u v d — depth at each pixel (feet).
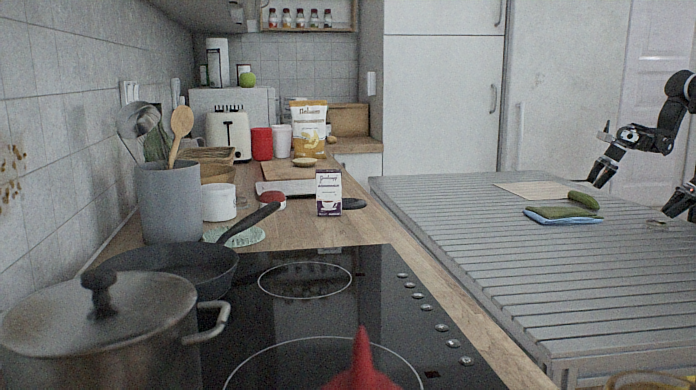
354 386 0.814
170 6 5.571
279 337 2.110
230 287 2.608
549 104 8.193
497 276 3.834
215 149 5.806
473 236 4.764
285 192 4.511
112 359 1.354
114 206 3.605
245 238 3.399
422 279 2.740
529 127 8.223
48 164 2.494
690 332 2.987
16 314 1.502
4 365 1.397
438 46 7.912
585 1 7.912
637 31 14.148
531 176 7.473
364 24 8.981
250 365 1.909
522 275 3.863
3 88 2.080
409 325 2.202
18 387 1.369
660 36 14.305
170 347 1.474
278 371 1.869
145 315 1.482
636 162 15.079
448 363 1.912
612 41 8.138
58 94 2.665
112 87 3.699
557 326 3.070
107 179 3.467
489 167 8.515
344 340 2.082
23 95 2.258
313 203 4.360
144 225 3.264
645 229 4.933
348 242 3.348
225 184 3.972
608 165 5.576
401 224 5.902
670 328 3.061
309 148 6.439
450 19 7.850
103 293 1.552
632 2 13.970
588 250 4.368
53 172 2.551
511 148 8.251
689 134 11.919
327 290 2.563
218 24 7.629
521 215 5.448
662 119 6.001
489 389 1.753
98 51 3.401
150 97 5.053
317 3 9.285
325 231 3.585
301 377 1.831
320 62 9.499
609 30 8.087
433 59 7.944
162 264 2.843
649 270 3.919
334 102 9.407
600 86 8.277
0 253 1.993
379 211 4.092
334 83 9.630
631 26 14.087
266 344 2.056
